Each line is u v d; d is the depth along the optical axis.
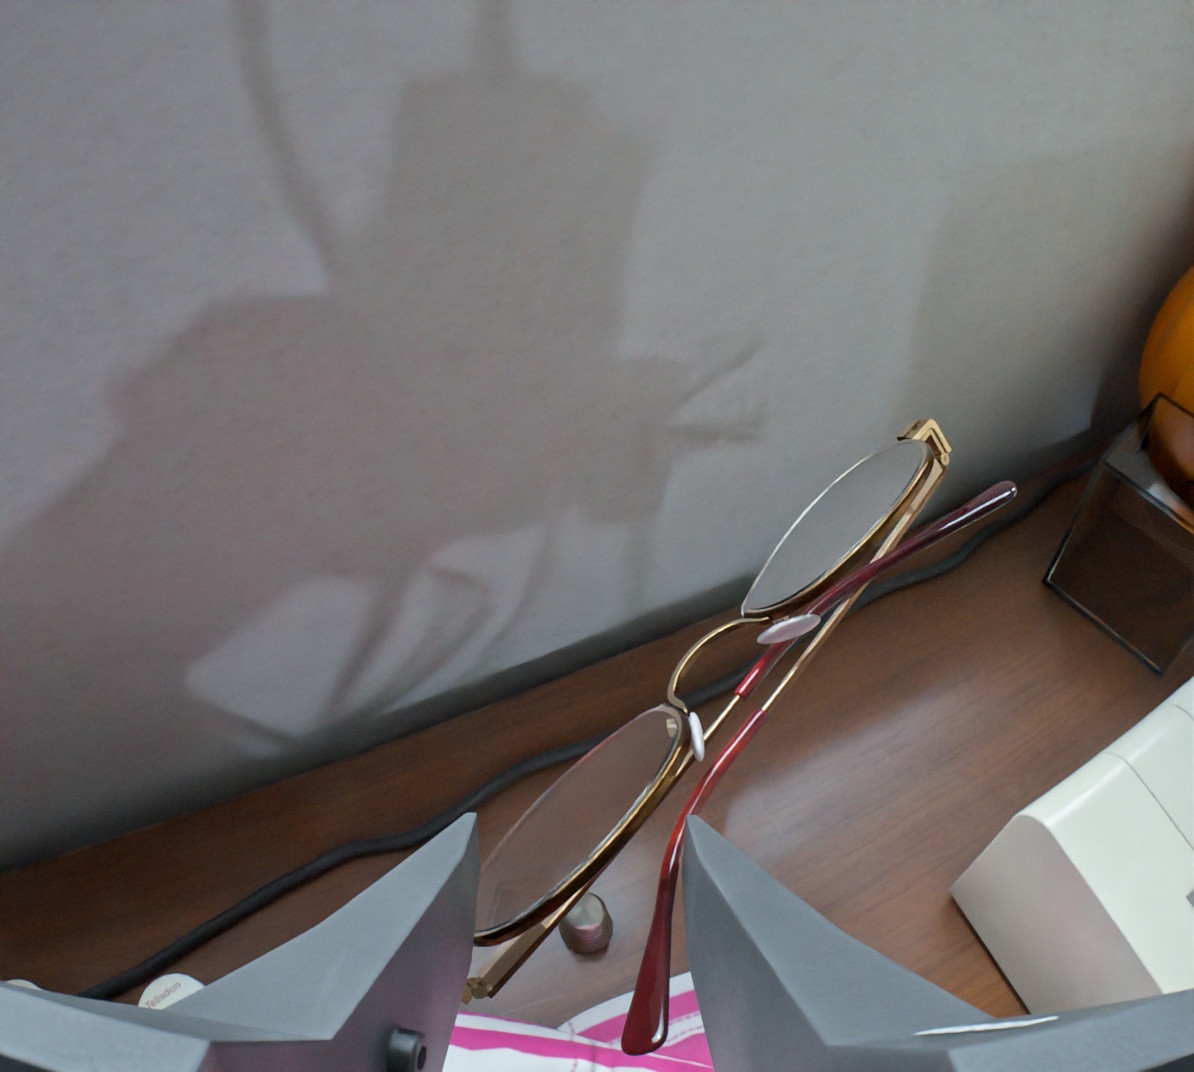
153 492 0.229
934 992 0.068
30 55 0.137
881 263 0.293
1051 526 0.386
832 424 0.344
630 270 0.252
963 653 0.339
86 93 0.150
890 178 0.267
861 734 0.317
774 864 0.284
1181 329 0.342
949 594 0.361
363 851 0.287
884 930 0.263
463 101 0.194
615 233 0.240
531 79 0.197
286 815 0.301
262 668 0.298
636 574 0.355
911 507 0.154
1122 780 0.212
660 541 0.347
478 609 0.327
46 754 0.276
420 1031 0.078
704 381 0.297
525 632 0.350
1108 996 0.190
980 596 0.359
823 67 0.226
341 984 0.071
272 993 0.068
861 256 0.286
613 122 0.215
